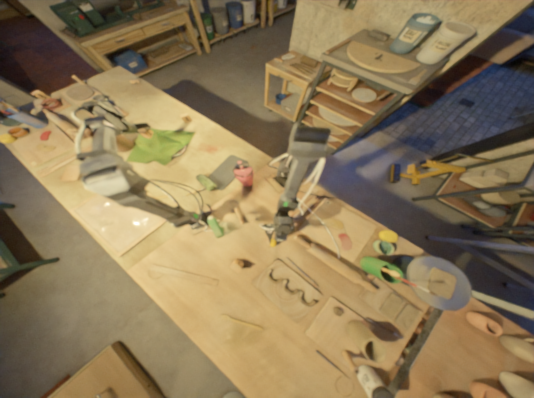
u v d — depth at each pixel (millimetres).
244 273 578
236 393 979
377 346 451
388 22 939
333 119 1338
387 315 522
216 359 487
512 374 485
